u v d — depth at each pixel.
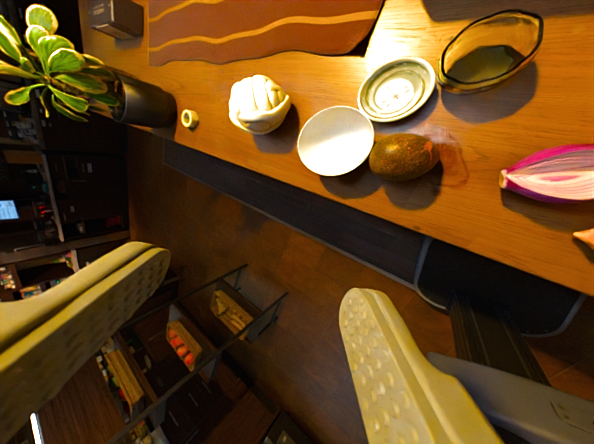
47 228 2.941
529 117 0.220
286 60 0.371
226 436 1.889
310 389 1.856
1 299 3.045
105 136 2.879
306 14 0.332
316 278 1.571
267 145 0.434
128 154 3.213
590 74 0.194
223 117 0.496
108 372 1.069
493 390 0.263
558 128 0.211
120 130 3.027
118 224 3.759
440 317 1.130
